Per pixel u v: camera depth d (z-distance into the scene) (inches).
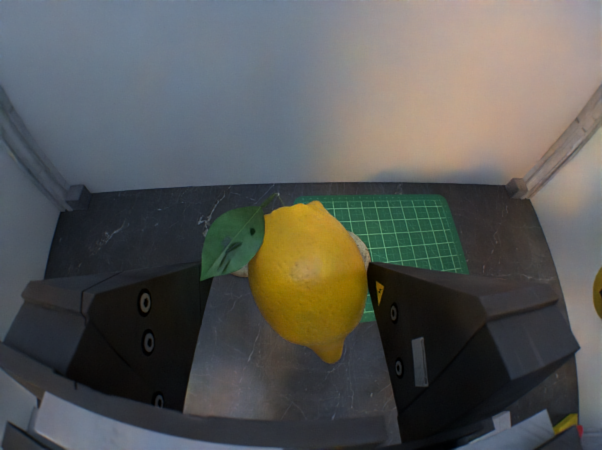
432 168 19.54
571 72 10.67
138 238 16.59
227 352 13.99
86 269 14.97
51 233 15.40
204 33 9.61
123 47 9.11
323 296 4.45
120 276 2.74
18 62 7.09
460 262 17.92
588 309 14.10
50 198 14.95
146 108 12.46
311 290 4.42
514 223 20.28
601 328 12.28
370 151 17.53
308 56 11.34
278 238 4.79
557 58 10.09
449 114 14.82
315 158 17.74
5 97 8.13
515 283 2.29
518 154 18.30
